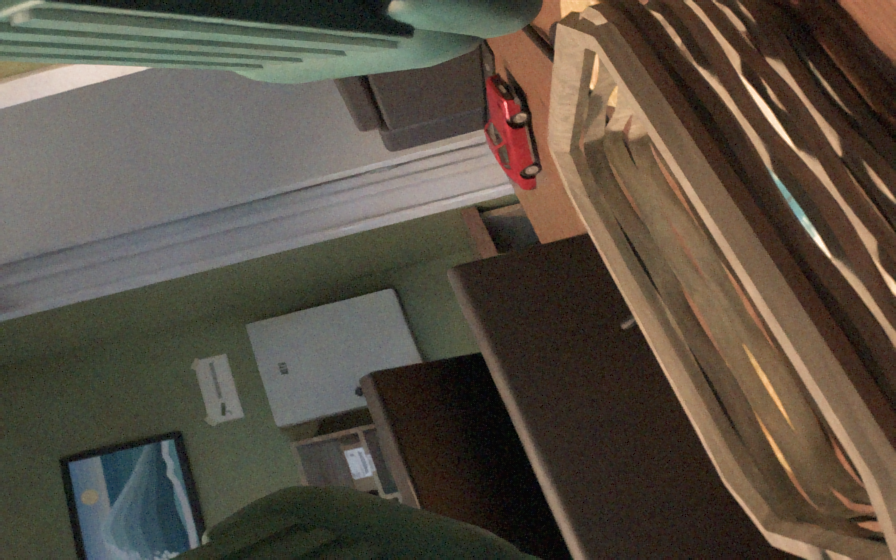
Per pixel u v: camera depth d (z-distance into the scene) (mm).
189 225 2062
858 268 174
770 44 204
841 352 161
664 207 317
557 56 251
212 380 2434
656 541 389
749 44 207
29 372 2536
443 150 2031
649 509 396
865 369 161
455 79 717
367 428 2110
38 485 2367
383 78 686
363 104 727
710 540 386
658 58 207
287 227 2018
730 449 272
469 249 2485
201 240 2038
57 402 2477
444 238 2304
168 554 2216
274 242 1989
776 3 212
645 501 398
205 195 2046
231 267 2110
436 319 2417
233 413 2378
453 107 772
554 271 460
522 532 439
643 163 326
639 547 389
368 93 713
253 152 2087
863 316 166
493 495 447
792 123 191
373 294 2391
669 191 320
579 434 418
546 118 562
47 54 60
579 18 225
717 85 201
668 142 190
